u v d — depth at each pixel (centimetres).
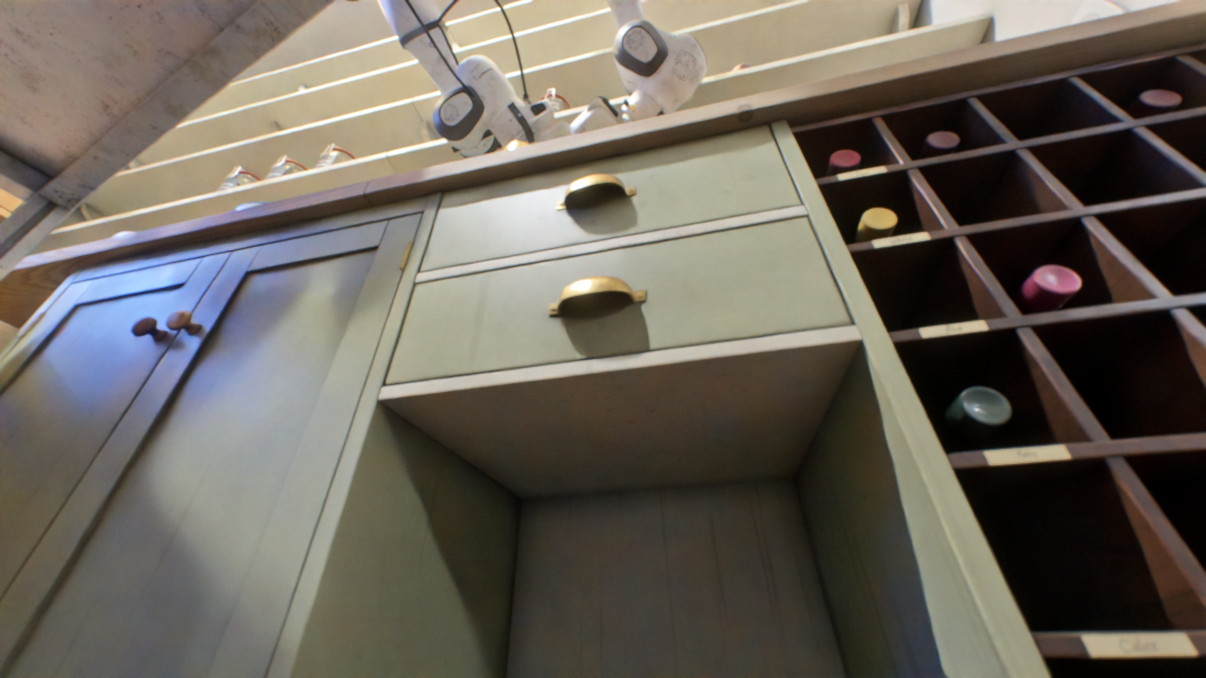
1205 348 31.8
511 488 72.9
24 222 62.6
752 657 59.4
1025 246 42.8
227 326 59.0
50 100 57.1
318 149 139.2
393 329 50.6
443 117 85.3
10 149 62.7
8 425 57.4
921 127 55.2
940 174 48.4
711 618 62.8
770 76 96.8
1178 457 29.6
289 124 160.6
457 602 54.8
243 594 36.7
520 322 47.0
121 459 48.6
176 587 39.0
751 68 96.8
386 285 55.5
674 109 84.5
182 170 144.7
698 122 57.0
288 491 41.4
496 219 58.3
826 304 40.0
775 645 59.6
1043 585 36.3
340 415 45.2
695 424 51.8
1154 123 43.9
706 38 115.0
